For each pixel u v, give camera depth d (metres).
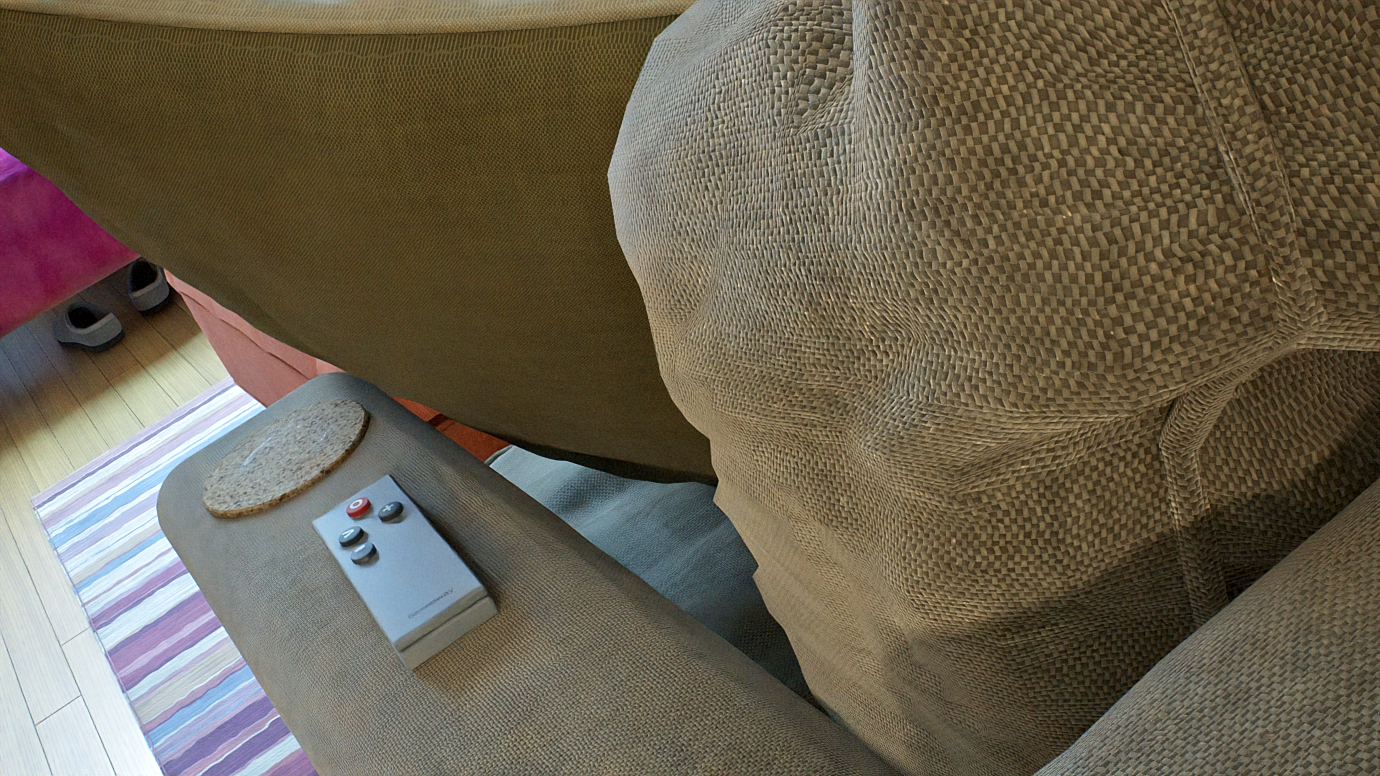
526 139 0.554
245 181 0.621
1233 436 0.343
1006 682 0.396
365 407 0.885
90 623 2.159
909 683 0.452
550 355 0.665
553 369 0.678
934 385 0.326
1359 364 0.352
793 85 0.343
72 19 0.620
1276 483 0.337
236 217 0.641
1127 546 0.356
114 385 2.937
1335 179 0.266
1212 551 0.357
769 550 0.486
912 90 0.293
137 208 0.685
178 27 0.602
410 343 0.693
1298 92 0.268
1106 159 0.277
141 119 0.618
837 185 0.327
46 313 3.507
